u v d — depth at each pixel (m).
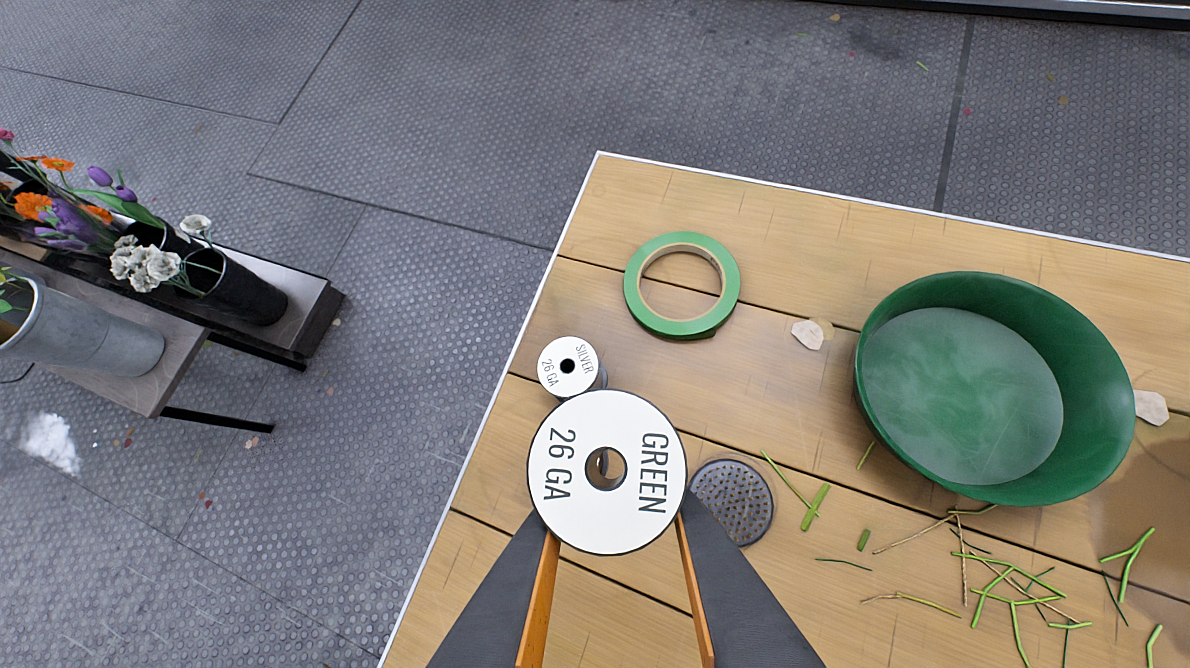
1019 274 0.382
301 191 1.807
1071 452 0.320
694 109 1.609
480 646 0.106
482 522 0.395
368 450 1.396
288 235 1.742
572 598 0.358
